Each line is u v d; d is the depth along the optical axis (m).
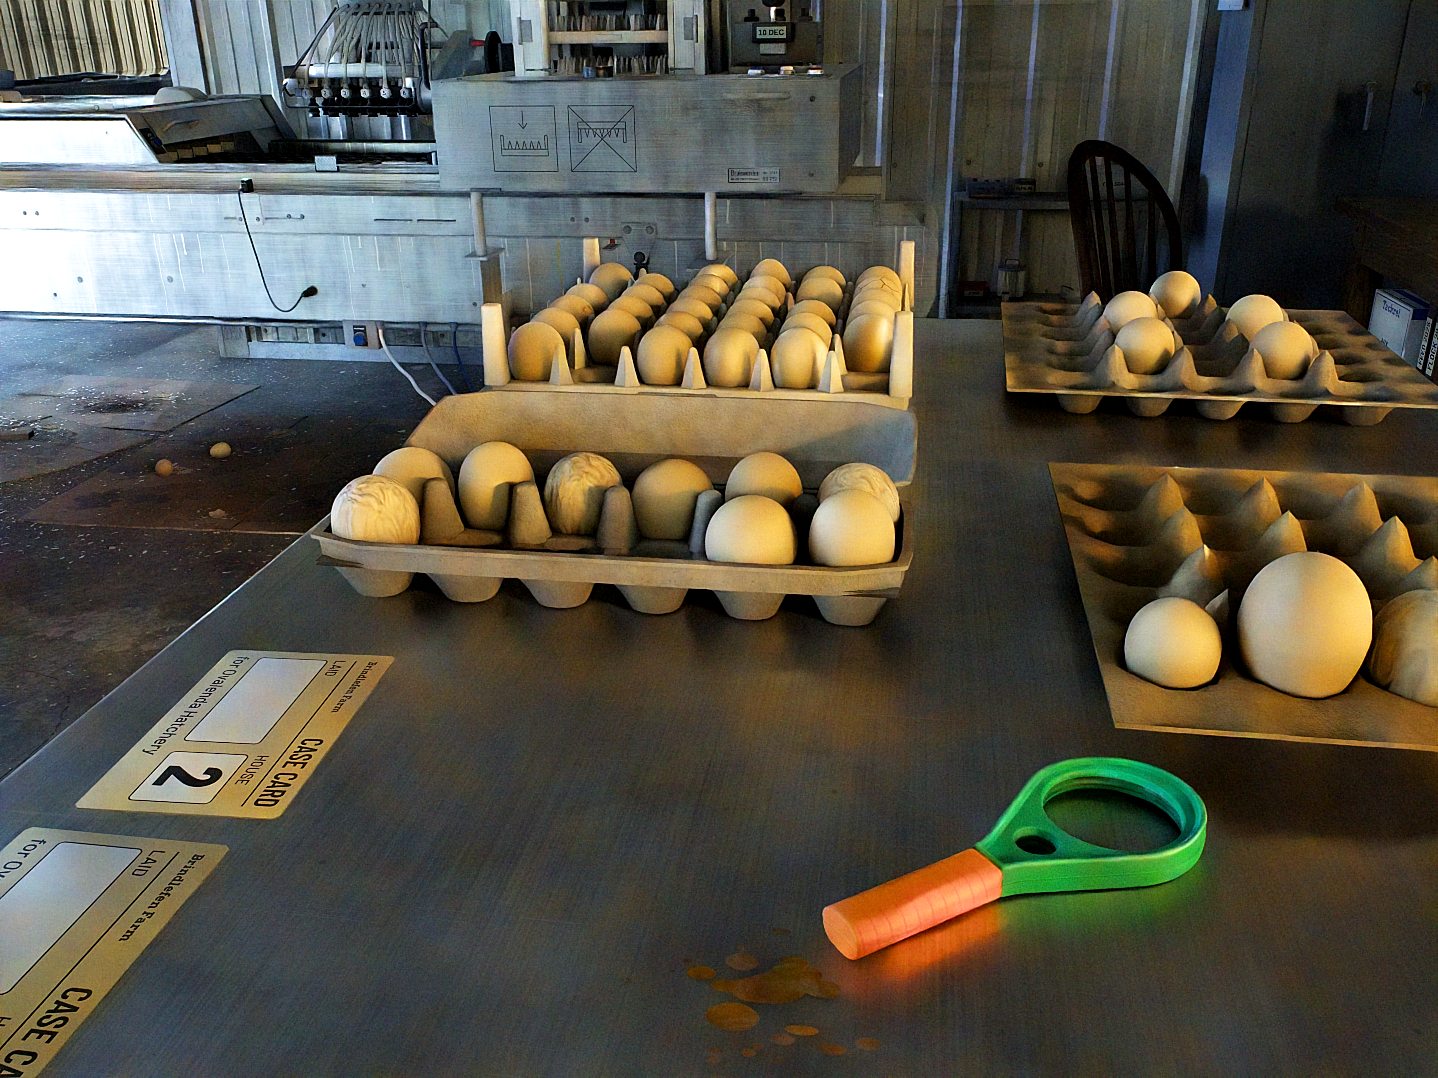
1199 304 1.057
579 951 0.383
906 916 0.378
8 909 0.404
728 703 0.521
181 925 0.397
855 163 3.960
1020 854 0.407
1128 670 0.503
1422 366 2.419
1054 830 0.419
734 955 0.379
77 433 3.691
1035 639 0.571
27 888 0.414
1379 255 2.508
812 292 1.062
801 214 2.417
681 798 0.458
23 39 7.526
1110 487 0.694
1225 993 0.363
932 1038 0.348
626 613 0.602
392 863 0.425
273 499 3.164
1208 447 0.822
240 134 3.478
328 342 4.503
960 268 4.034
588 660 0.558
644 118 2.227
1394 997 0.361
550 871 0.419
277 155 3.394
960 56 3.771
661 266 2.515
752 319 0.937
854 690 0.530
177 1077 0.339
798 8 3.006
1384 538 0.583
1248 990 0.364
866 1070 0.338
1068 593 0.616
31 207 2.678
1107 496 0.693
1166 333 0.901
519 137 2.277
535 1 2.382
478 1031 0.353
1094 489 0.694
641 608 0.598
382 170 2.925
